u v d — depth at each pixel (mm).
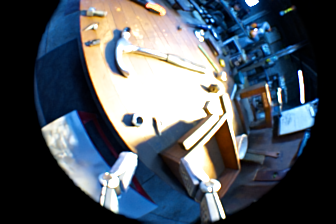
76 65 739
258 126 489
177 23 415
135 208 184
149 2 339
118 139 841
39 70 368
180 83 328
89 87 804
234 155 291
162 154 211
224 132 307
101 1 222
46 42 433
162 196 791
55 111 480
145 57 281
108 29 230
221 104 432
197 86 370
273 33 2443
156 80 283
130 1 299
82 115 296
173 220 581
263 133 476
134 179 474
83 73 785
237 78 566
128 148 865
